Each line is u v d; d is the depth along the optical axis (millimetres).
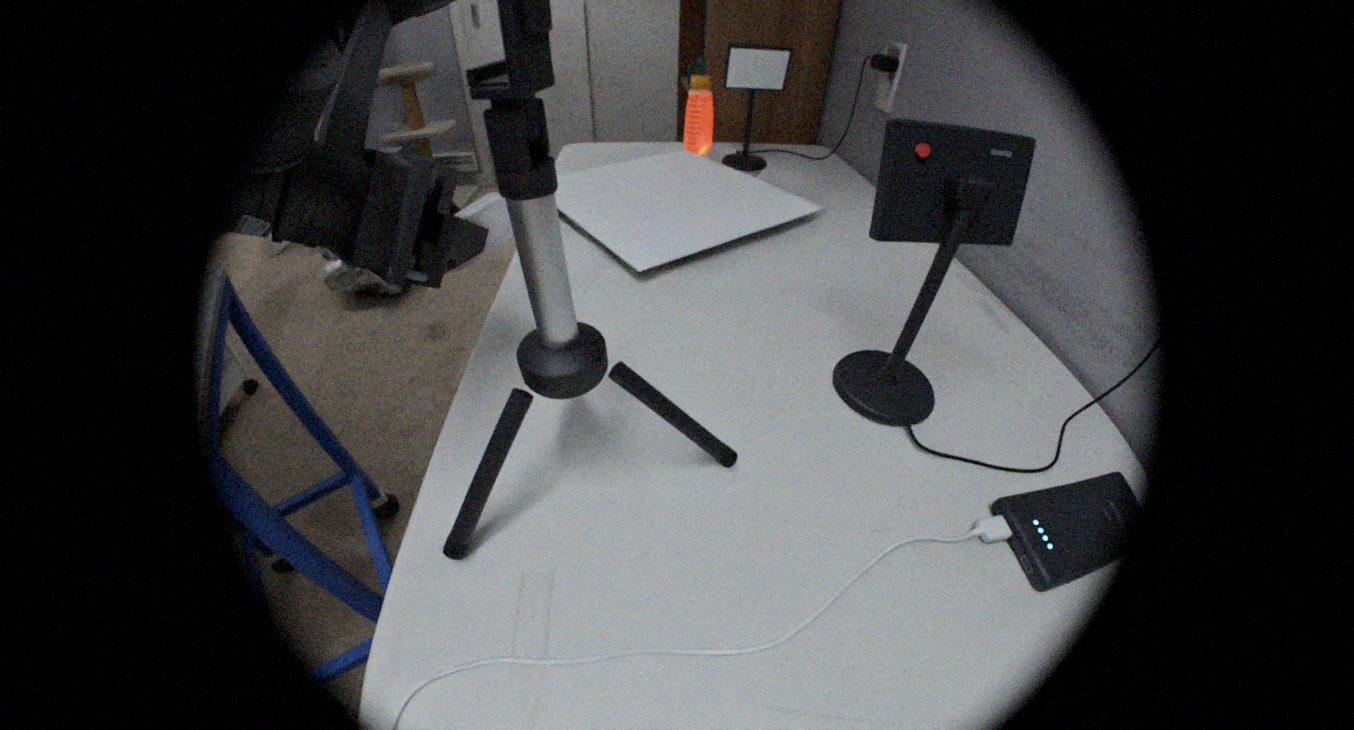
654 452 309
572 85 2379
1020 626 217
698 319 432
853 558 253
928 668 205
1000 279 492
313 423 760
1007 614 223
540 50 146
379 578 716
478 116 2409
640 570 247
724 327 423
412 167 205
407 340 1532
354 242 215
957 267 534
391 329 1579
